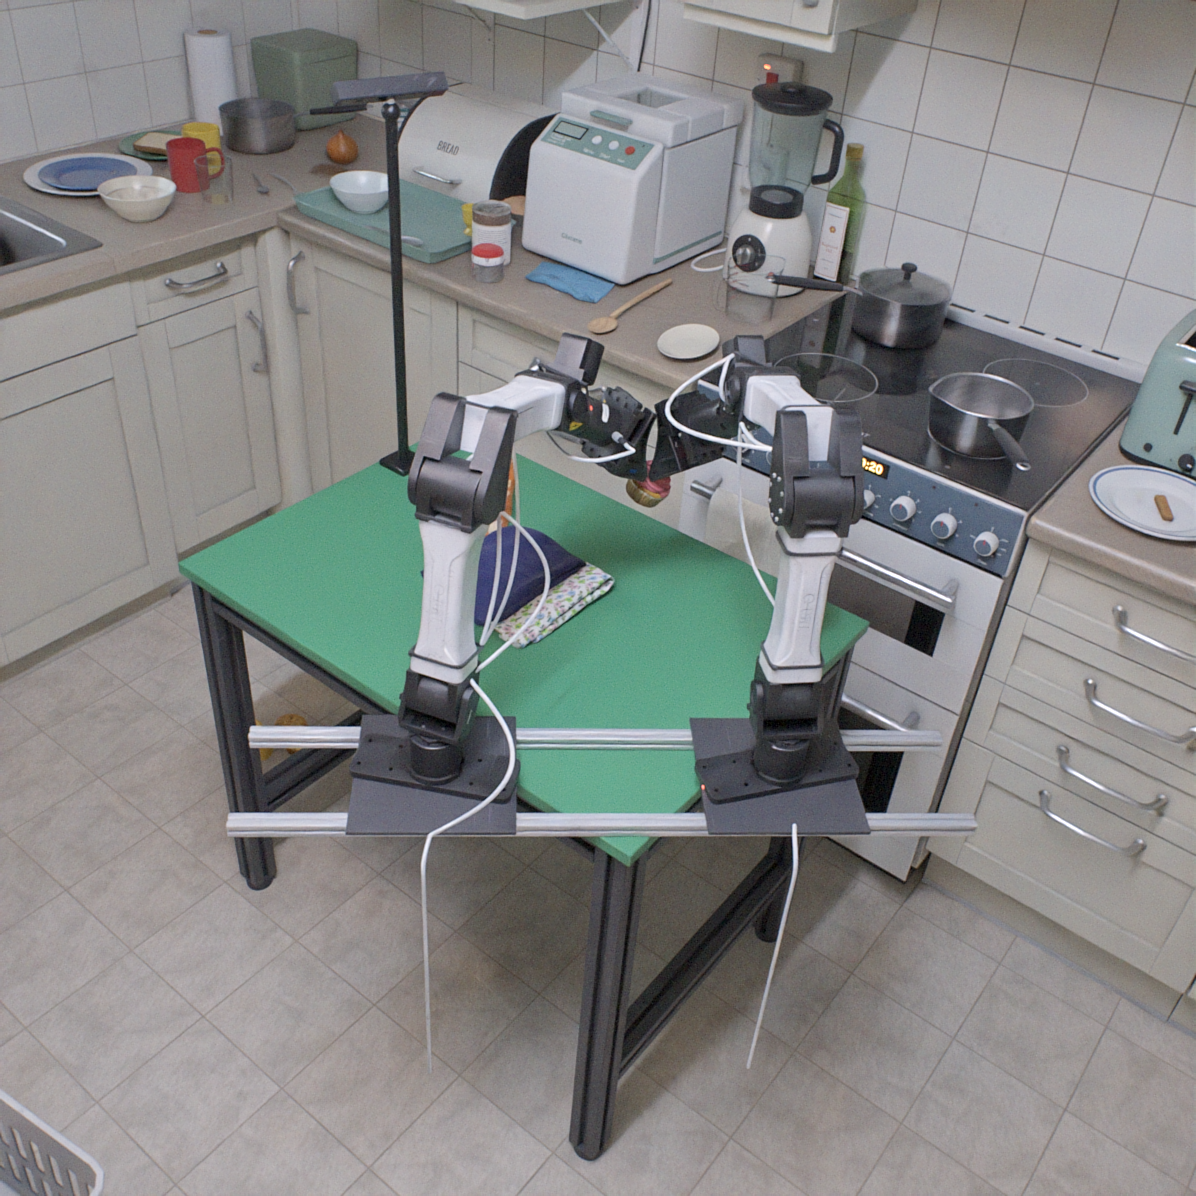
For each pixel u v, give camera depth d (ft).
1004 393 6.440
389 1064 6.498
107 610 8.840
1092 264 7.067
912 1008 6.993
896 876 7.735
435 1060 6.534
